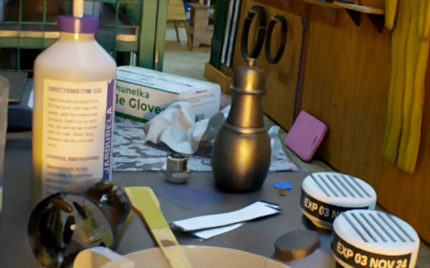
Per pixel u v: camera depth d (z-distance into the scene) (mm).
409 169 3155
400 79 3223
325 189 639
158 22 1410
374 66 3588
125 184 884
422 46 2984
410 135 3116
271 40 5143
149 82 1185
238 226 784
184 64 7131
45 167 729
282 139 4633
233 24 5900
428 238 3040
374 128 3578
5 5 1471
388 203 3412
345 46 3929
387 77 3452
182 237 741
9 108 1030
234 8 5943
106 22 1617
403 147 3197
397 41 3235
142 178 913
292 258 588
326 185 649
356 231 544
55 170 726
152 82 1187
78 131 716
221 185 904
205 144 1087
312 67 4390
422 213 3100
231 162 877
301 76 4564
